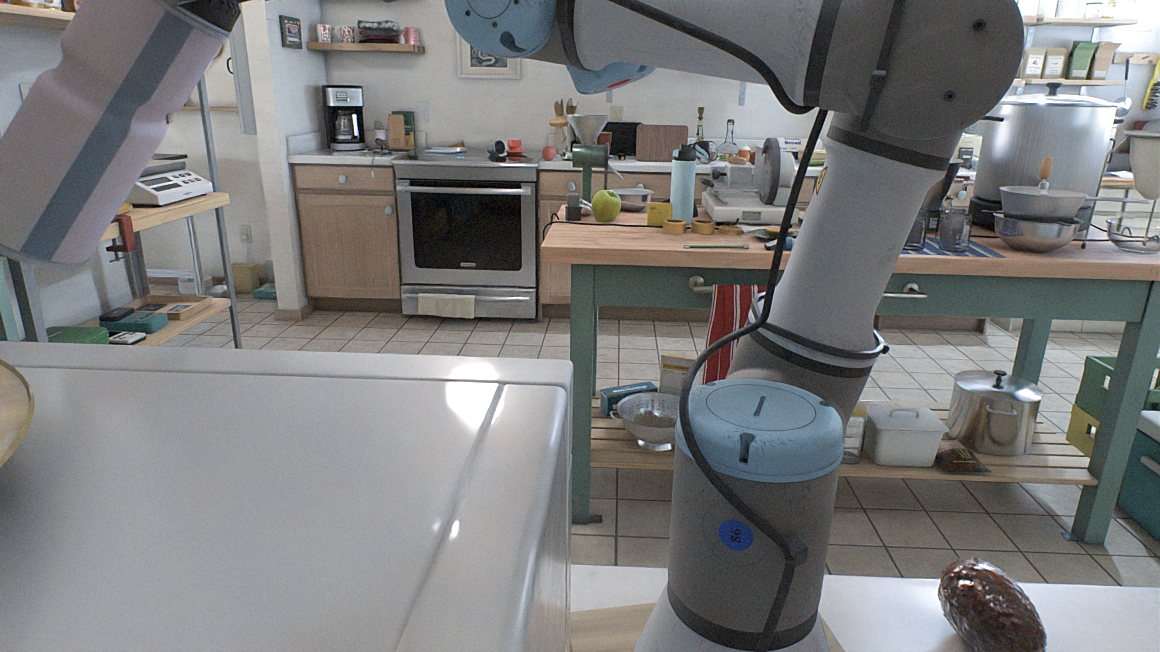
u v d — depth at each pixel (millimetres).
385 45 3994
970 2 296
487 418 243
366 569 166
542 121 4335
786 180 2177
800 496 357
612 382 3272
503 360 298
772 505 356
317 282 4055
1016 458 2218
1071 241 2078
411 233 3890
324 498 193
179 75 441
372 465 211
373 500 193
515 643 146
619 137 4144
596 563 2026
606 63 393
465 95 4304
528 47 376
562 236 1990
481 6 365
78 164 430
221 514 185
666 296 1979
